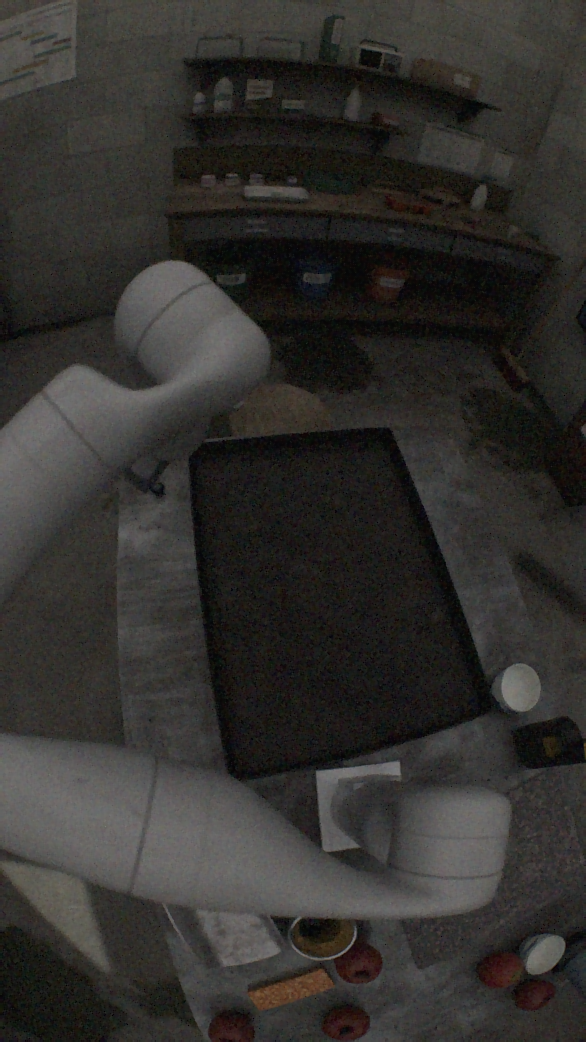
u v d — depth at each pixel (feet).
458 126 5.420
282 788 1.629
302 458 2.610
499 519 6.081
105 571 4.869
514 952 1.142
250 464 2.536
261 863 0.543
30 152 4.233
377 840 0.998
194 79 4.104
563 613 5.338
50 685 4.006
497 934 1.223
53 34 2.328
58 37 2.433
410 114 5.217
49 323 7.520
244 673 1.886
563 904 1.287
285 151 5.670
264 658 1.937
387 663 1.994
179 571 2.128
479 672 1.917
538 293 6.914
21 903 2.448
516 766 1.754
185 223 4.901
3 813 0.419
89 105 3.925
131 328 0.696
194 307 0.686
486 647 2.103
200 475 2.449
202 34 3.329
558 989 0.921
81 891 2.778
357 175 6.293
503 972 0.964
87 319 7.649
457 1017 0.905
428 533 2.339
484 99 4.812
